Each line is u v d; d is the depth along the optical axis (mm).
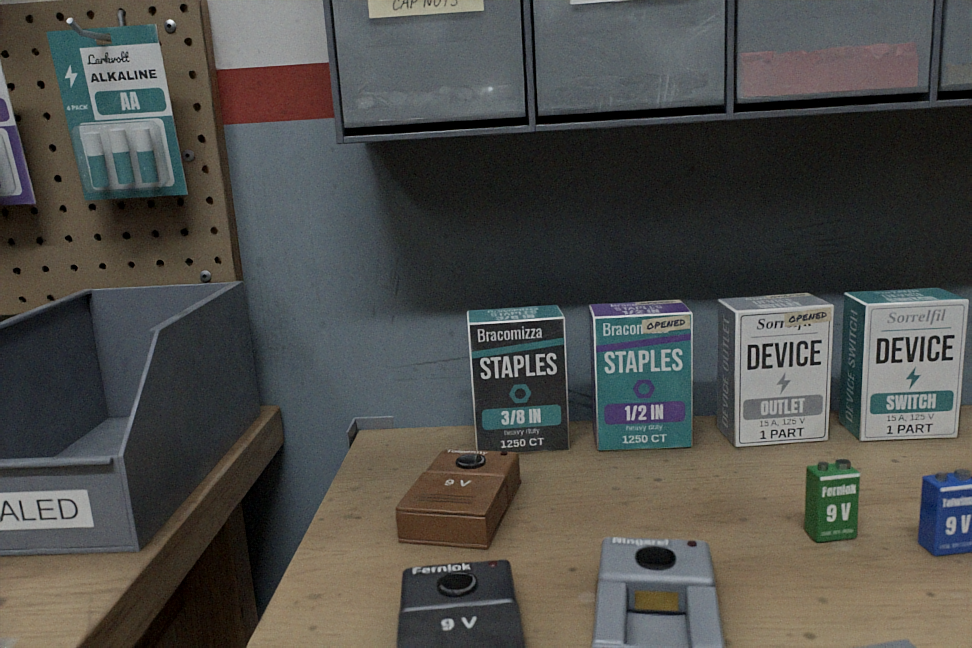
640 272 718
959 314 618
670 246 712
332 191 713
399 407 757
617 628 394
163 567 509
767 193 697
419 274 727
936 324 620
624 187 701
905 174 689
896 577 461
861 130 682
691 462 627
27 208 703
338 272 729
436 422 759
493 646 381
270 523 791
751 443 648
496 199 708
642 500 570
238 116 701
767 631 420
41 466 485
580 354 738
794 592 452
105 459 482
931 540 479
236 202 719
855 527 501
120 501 492
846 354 663
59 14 668
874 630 416
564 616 444
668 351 635
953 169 686
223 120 702
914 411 637
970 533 477
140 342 718
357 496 604
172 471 550
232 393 666
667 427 650
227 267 707
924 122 678
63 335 672
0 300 723
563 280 723
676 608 430
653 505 562
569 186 703
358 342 744
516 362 644
